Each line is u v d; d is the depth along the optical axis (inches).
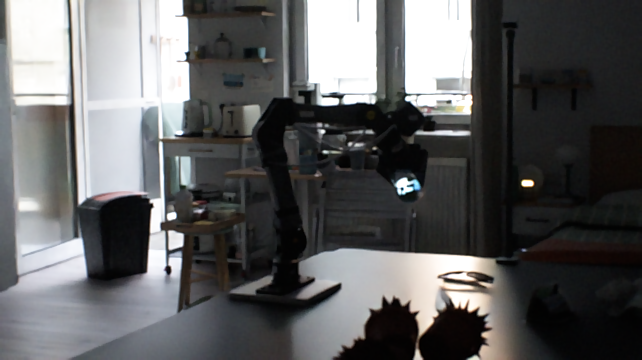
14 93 252.55
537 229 224.53
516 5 235.89
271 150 99.11
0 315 217.98
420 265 115.13
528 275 109.16
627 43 228.04
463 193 239.81
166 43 337.17
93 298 232.75
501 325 88.83
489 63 216.45
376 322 77.47
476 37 211.03
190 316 93.23
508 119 114.28
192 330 88.35
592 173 231.43
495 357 79.33
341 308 95.58
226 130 249.49
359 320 91.09
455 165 239.75
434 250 243.81
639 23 226.69
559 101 234.70
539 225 224.28
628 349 81.09
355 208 198.19
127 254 255.57
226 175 210.11
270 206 260.93
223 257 222.41
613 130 228.80
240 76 262.76
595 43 230.50
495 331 86.89
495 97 222.85
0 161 227.19
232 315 93.42
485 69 213.15
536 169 233.09
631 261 155.89
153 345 83.80
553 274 109.52
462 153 244.10
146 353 81.52
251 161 264.22
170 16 338.99
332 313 93.73
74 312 219.86
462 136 235.60
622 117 230.09
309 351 81.55
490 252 222.84
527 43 235.90
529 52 235.96
